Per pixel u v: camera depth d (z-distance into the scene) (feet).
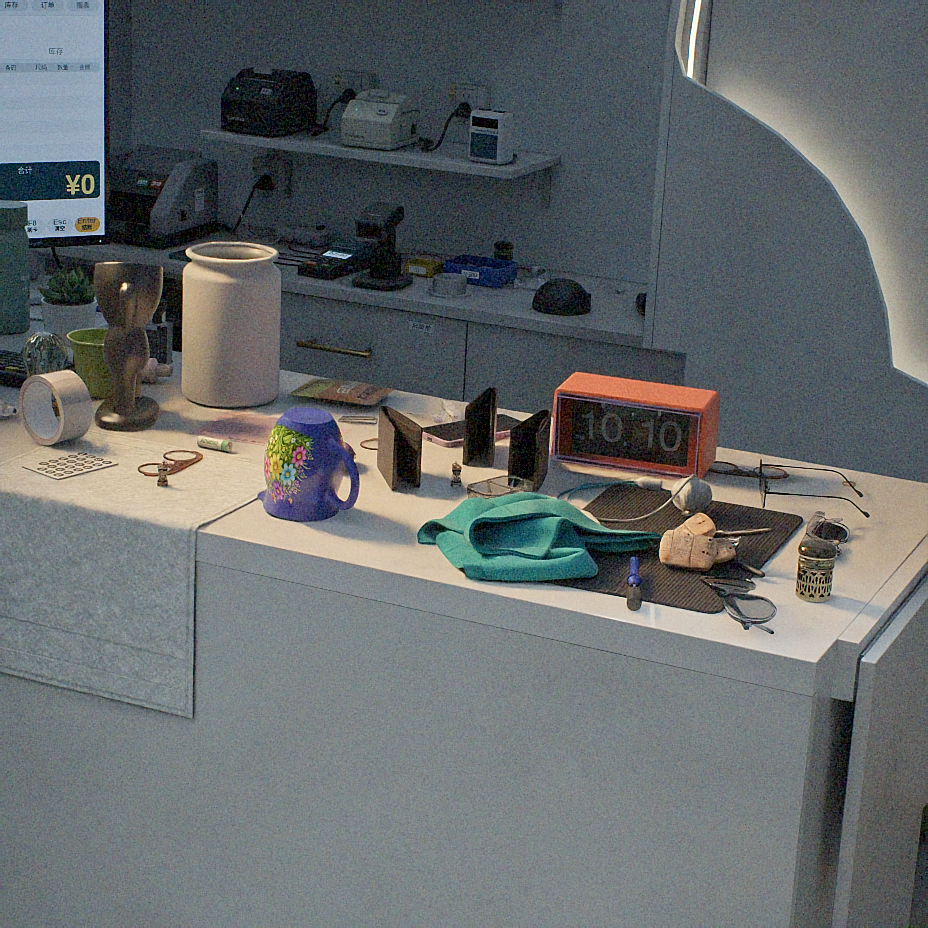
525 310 14.056
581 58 14.829
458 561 8.219
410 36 15.340
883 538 8.779
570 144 15.022
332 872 8.596
